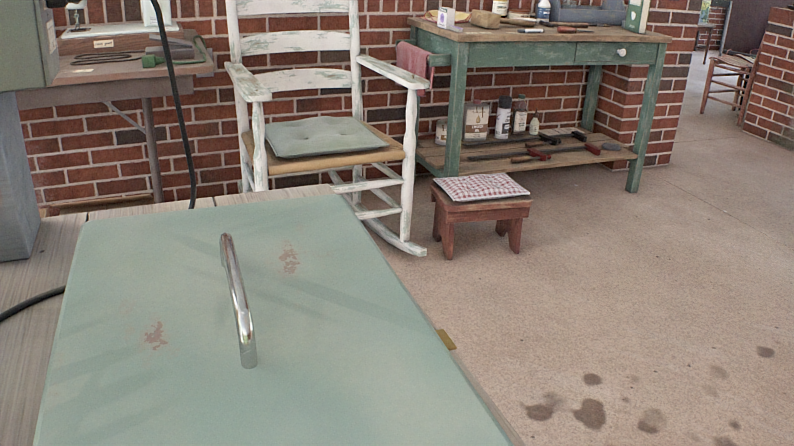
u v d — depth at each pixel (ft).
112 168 7.821
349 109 8.755
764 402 5.039
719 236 8.100
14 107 1.780
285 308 1.091
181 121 1.915
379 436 0.820
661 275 7.070
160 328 1.017
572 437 4.684
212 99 7.946
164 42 1.790
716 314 6.328
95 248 1.257
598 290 6.723
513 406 5.002
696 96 16.112
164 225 1.369
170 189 8.261
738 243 7.924
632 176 9.273
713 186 9.848
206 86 7.842
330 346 0.997
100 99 5.183
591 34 7.795
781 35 11.788
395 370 0.948
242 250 1.278
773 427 4.749
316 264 1.238
